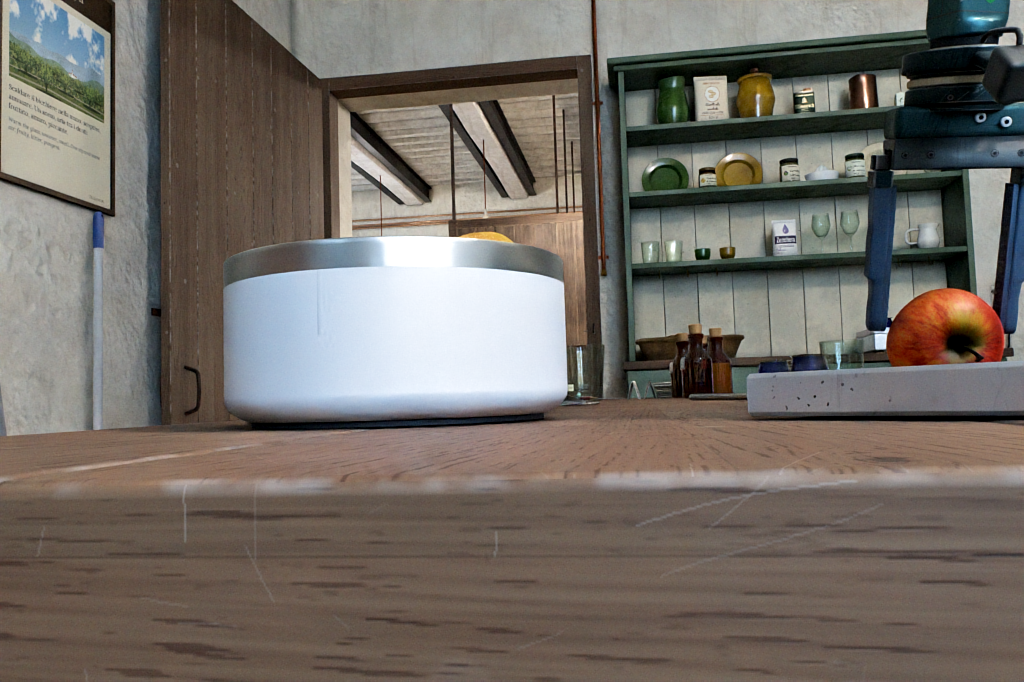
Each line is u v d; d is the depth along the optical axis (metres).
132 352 2.469
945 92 0.517
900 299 3.280
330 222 3.672
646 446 0.176
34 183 2.072
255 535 0.128
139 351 2.505
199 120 2.642
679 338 1.498
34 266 2.079
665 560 0.118
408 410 0.336
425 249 0.339
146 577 0.130
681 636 0.117
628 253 3.231
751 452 0.150
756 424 0.269
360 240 0.336
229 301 0.372
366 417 0.338
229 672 0.127
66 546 0.132
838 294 3.317
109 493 0.132
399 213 12.955
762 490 0.117
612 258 3.477
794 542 0.116
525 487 0.122
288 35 3.719
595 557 0.120
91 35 2.326
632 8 3.529
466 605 0.122
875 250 0.563
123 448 0.231
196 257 2.591
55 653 0.132
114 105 2.407
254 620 0.127
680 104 3.259
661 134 3.316
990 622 0.112
